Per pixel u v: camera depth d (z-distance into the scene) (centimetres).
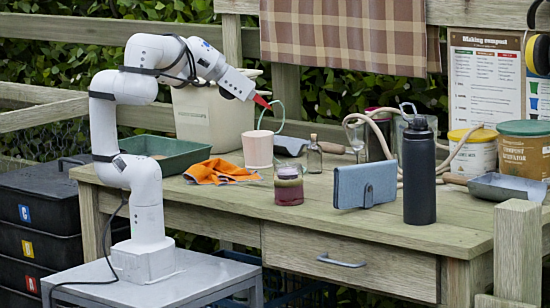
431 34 318.9
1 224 366.3
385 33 322.3
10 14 450.8
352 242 270.1
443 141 329.9
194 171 308.4
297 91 370.5
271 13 348.4
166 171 316.1
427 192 261.8
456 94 314.4
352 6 329.6
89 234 333.6
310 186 301.3
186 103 342.0
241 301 347.8
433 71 321.1
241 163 329.2
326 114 414.8
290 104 369.9
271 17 348.7
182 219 309.1
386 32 322.1
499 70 304.2
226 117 339.6
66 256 347.8
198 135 342.1
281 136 340.9
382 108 314.5
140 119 410.9
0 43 503.9
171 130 401.3
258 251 438.4
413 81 388.9
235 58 367.5
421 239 253.7
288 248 283.8
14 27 450.3
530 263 241.9
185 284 280.7
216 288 279.7
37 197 350.7
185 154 319.2
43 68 495.3
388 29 321.5
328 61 339.6
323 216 273.9
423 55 315.7
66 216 345.3
